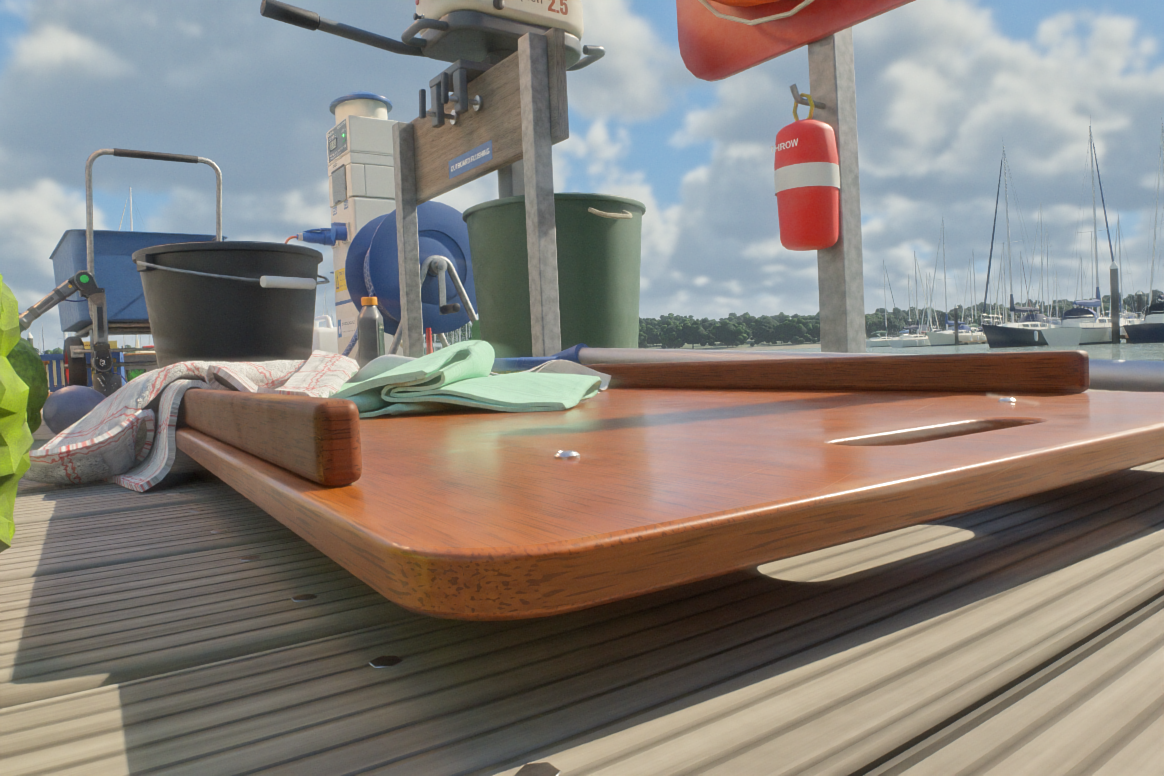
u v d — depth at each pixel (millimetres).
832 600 201
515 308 1679
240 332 1074
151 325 1103
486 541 132
